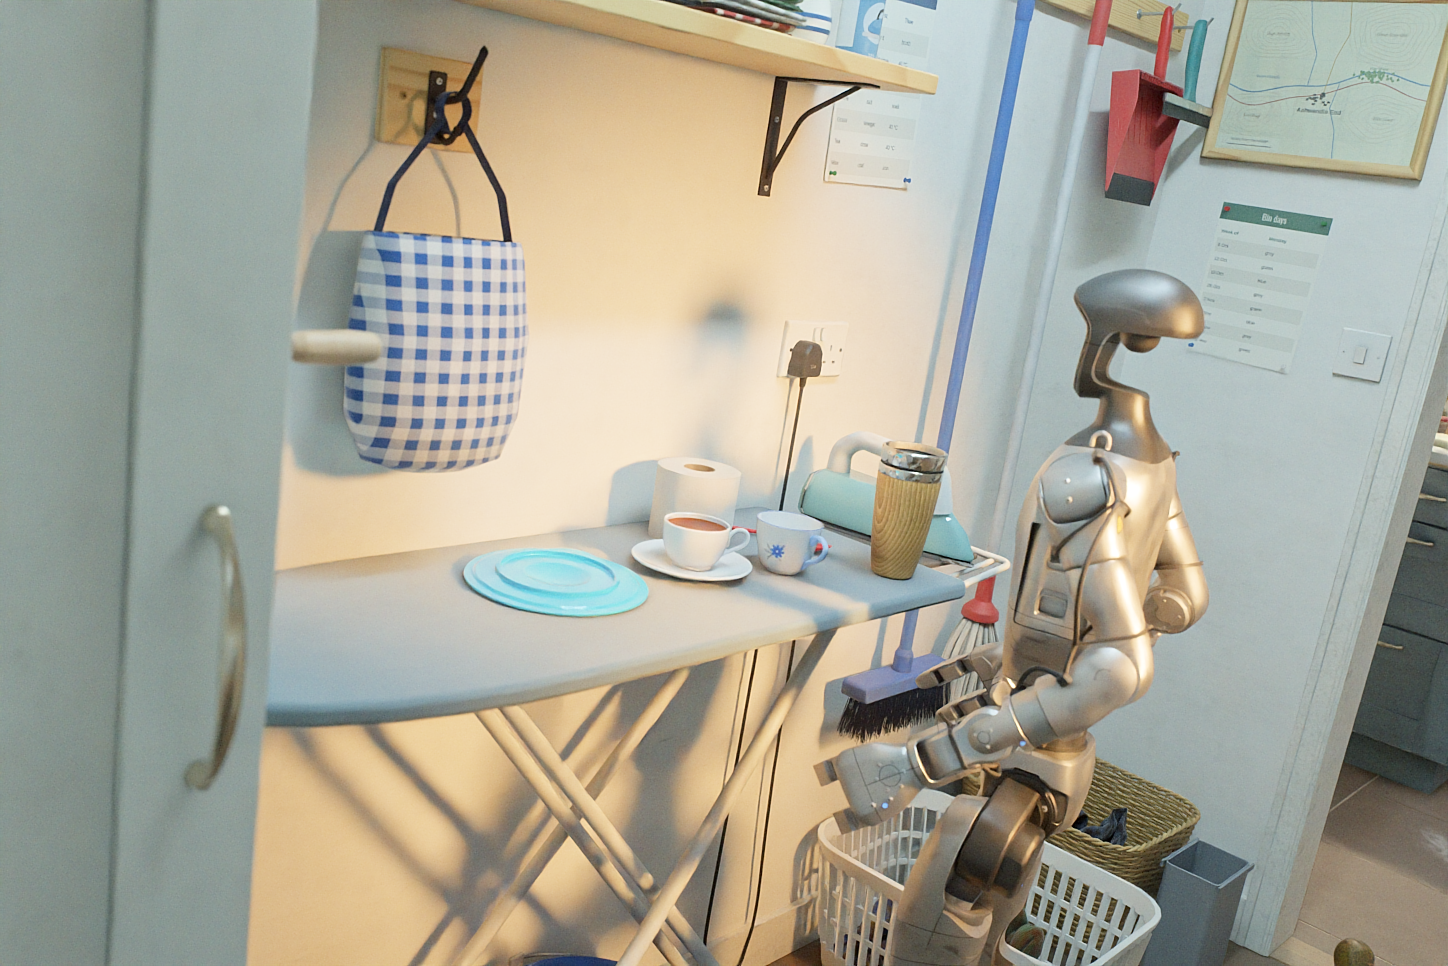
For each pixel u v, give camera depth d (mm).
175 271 699
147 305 693
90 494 706
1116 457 1407
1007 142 2220
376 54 1352
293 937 1587
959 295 2242
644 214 1676
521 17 1465
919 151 2052
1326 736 2513
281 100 715
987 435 2434
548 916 1913
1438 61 2294
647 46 1606
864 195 1985
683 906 2148
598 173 1604
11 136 632
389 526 1524
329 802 1570
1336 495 2479
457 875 1757
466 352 1367
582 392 1683
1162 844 2491
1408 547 3494
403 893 1696
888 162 2001
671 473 1702
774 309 1907
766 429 1968
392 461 1374
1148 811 2787
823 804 2373
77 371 684
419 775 1661
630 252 1677
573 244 1607
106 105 659
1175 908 2437
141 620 738
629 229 1665
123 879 774
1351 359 2435
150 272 689
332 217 1367
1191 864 2557
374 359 989
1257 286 2550
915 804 2547
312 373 1399
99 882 772
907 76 1659
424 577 1459
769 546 1644
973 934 1498
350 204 1377
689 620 1446
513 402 1447
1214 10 2570
